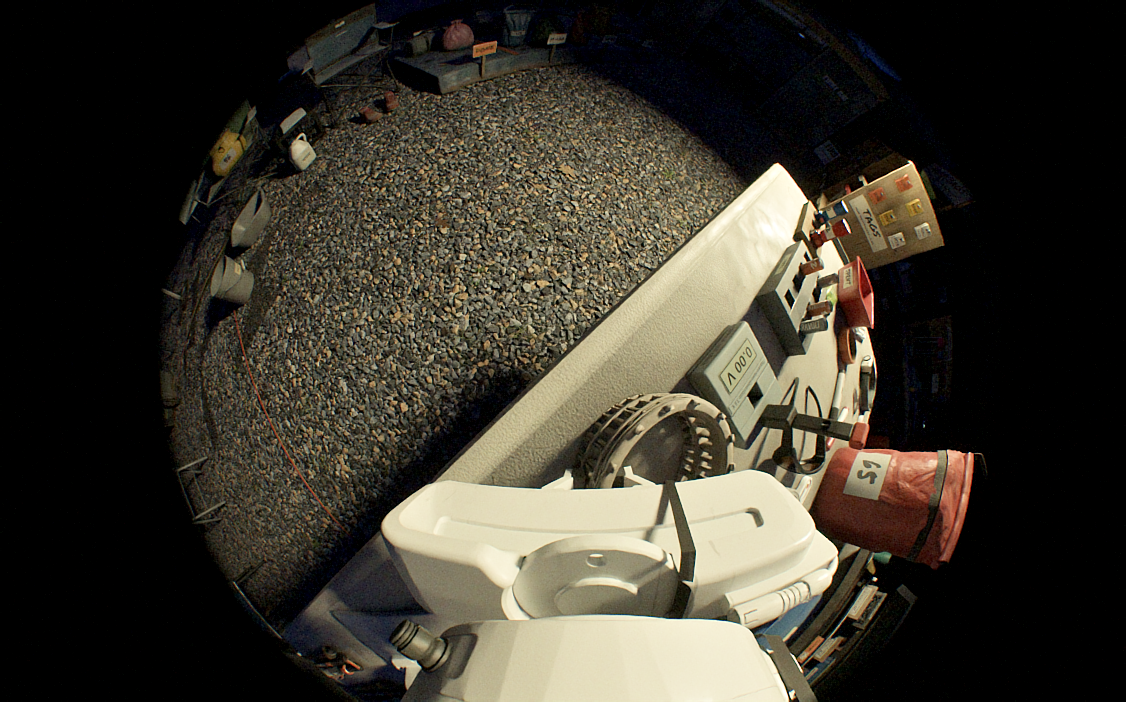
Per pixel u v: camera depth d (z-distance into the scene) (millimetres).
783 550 55
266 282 597
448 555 61
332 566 553
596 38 1196
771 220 331
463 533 87
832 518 258
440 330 869
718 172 1387
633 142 1204
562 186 1057
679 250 265
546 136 1059
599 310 1033
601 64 1305
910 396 1038
